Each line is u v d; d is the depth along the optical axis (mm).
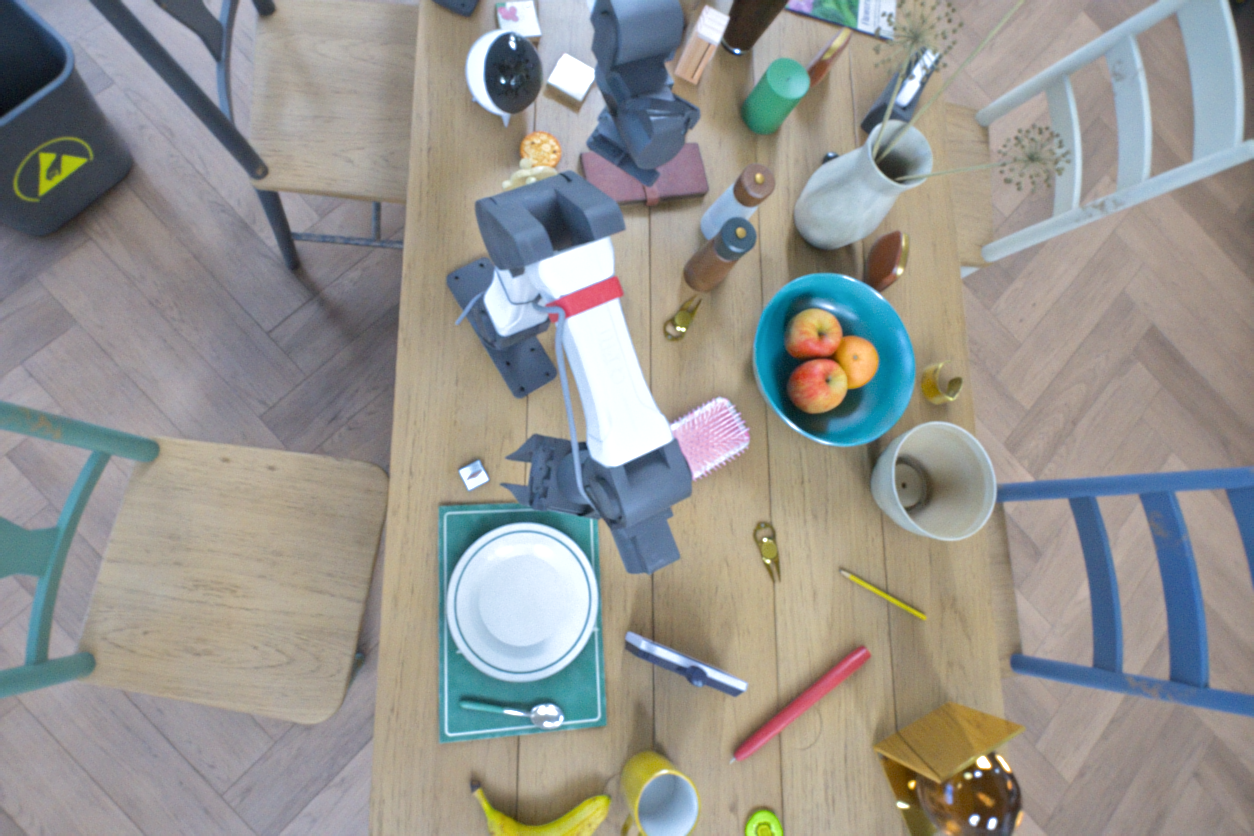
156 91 1697
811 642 995
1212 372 2195
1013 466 1986
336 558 1163
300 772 1492
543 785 889
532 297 736
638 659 942
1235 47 1165
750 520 1010
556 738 903
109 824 1408
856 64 1200
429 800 860
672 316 1044
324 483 1181
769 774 949
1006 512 1954
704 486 1005
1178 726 1939
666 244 1064
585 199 565
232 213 1680
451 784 868
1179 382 2161
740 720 954
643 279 1046
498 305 799
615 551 963
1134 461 2073
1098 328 2137
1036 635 1903
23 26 1384
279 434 1609
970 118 1606
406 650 886
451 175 1015
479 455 949
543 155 1038
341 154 1292
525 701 898
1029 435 2016
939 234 1169
